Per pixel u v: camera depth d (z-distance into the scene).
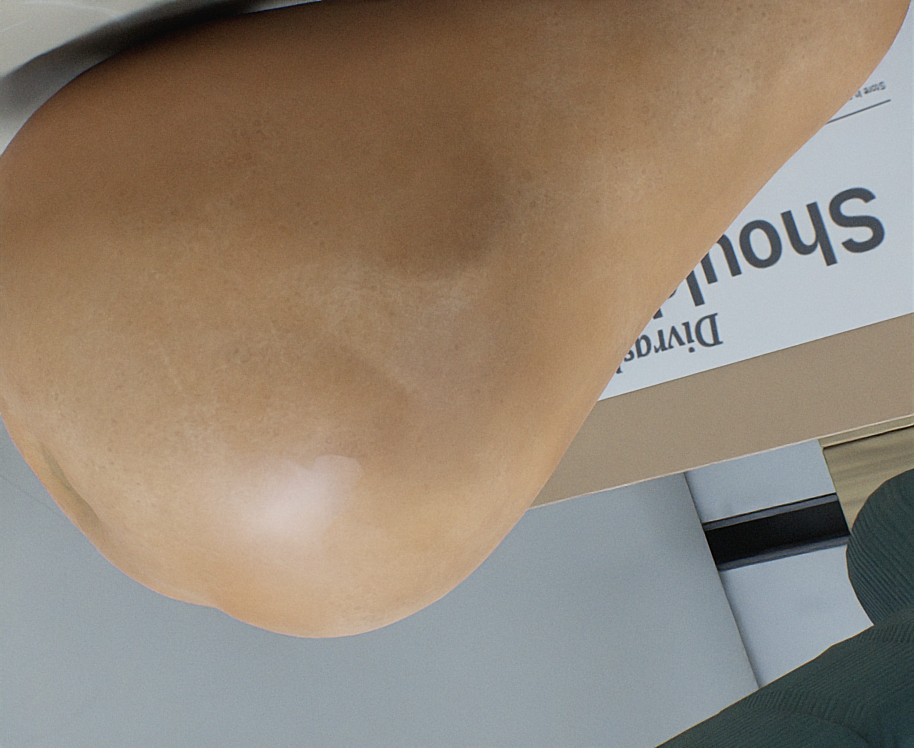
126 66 0.204
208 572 0.201
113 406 0.191
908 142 0.277
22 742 0.378
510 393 0.201
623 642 0.537
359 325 0.189
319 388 0.189
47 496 0.397
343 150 0.193
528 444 0.206
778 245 0.293
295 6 0.214
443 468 0.198
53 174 0.196
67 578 0.396
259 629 0.433
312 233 0.189
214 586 0.203
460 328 0.195
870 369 0.290
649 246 0.215
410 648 0.470
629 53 0.212
